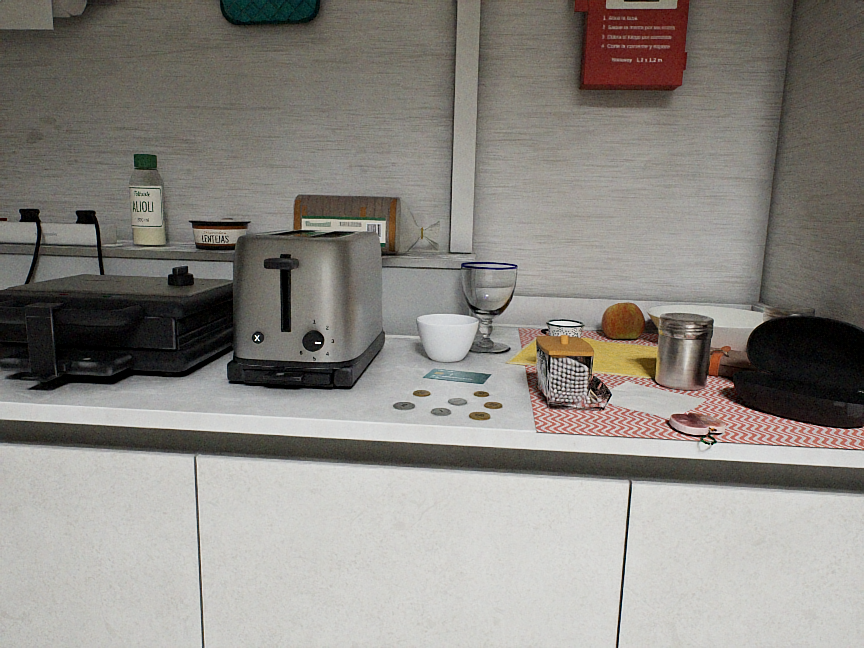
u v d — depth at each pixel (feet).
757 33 3.908
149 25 4.214
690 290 4.210
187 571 2.644
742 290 4.182
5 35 4.308
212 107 4.272
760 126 3.999
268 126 4.262
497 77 4.083
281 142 4.273
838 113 3.298
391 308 3.835
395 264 3.769
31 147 4.427
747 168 4.048
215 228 3.966
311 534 2.566
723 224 4.120
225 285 3.322
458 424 2.388
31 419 2.511
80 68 4.303
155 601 2.682
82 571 2.688
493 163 4.178
